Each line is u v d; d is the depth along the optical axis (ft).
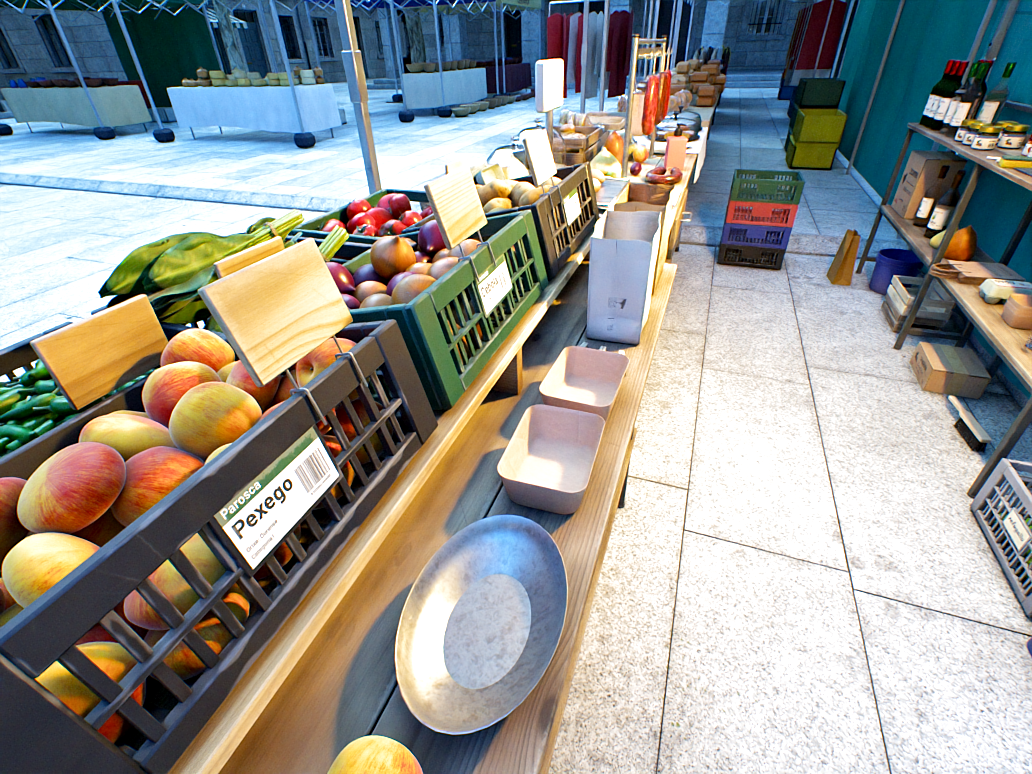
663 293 3.707
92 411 1.692
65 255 13.012
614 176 6.253
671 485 5.721
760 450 6.154
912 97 11.991
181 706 1.051
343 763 1.135
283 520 1.269
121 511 1.277
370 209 4.026
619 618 4.407
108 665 1.045
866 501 5.436
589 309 3.032
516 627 1.593
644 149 7.573
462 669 1.490
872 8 18.651
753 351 8.117
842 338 8.384
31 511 1.160
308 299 1.393
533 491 1.913
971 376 6.778
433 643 1.539
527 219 2.749
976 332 7.891
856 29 19.884
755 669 4.018
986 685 3.877
